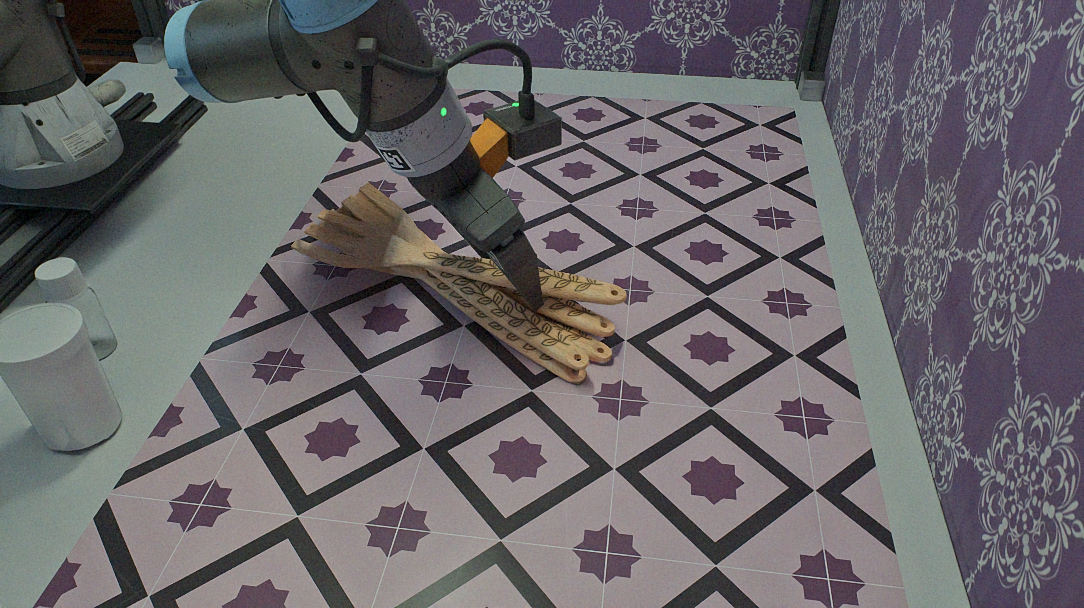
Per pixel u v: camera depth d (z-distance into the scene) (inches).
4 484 21.83
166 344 26.17
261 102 39.95
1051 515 15.85
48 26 30.03
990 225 19.72
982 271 19.94
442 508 21.09
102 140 32.52
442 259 26.66
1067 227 16.19
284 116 38.76
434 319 26.98
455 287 26.45
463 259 26.47
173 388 24.62
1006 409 18.08
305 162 35.31
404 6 18.30
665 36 41.15
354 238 28.22
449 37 42.77
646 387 24.49
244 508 21.11
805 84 39.34
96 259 29.80
